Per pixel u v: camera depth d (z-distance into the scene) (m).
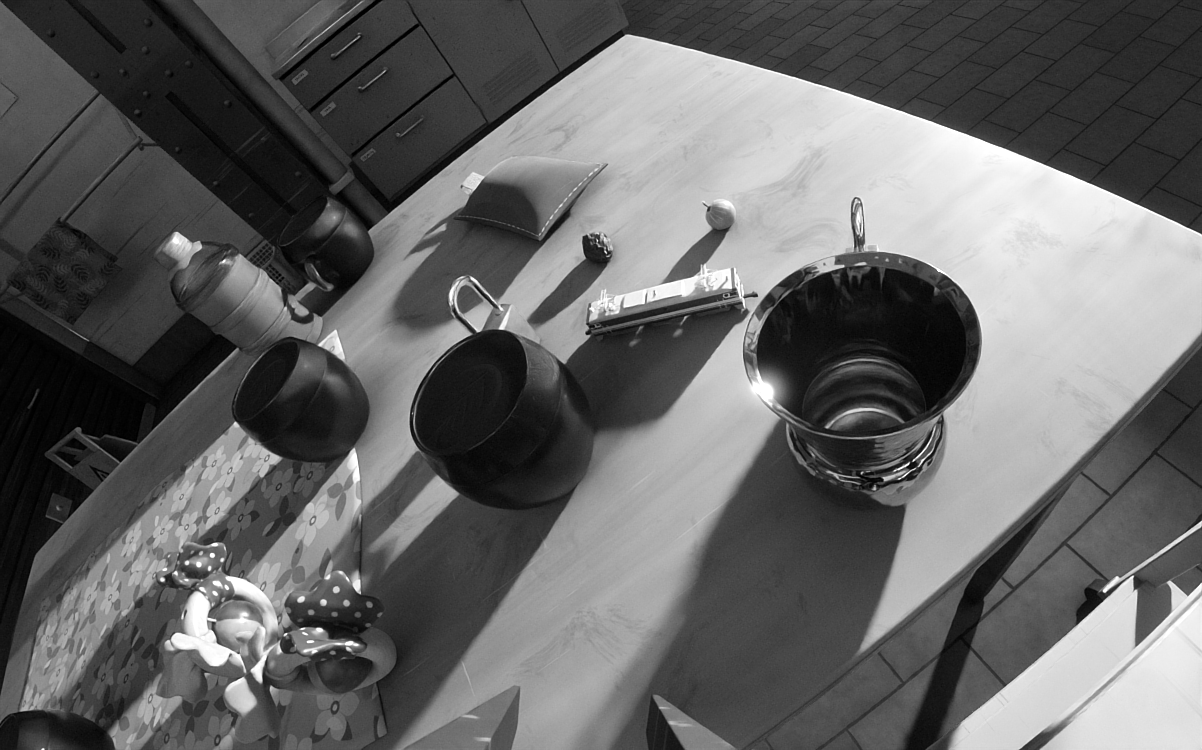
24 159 2.006
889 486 0.208
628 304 0.350
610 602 0.276
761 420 0.294
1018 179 0.300
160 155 2.322
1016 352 0.250
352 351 0.523
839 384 0.263
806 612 0.234
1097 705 0.244
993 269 0.278
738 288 0.328
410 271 0.557
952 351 0.180
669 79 0.545
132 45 1.298
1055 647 0.602
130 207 2.381
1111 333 0.232
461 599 0.315
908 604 0.217
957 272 0.287
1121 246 0.250
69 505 2.019
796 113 0.424
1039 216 0.281
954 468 0.237
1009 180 0.303
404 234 0.614
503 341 0.290
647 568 0.277
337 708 0.309
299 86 2.009
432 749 0.081
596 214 0.464
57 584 0.590
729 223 0.375
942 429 0.209
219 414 0.595
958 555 0.218
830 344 0.230
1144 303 0.231
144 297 2.666
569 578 0.293
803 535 0.252
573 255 0.446
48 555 0.652
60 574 0.600
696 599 0.258
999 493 0.223
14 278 1.903
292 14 2.250
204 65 1.430
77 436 1.606
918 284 0.188
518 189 0.470
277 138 1.679
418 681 0.298
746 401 0.304
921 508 0.235
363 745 0.288
